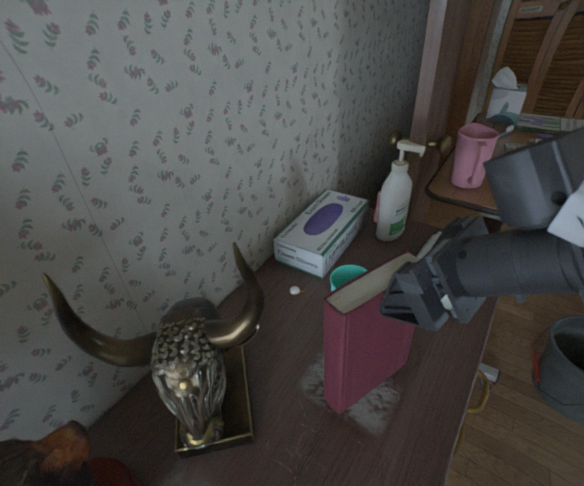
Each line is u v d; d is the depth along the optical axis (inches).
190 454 19.25
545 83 107.86
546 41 95.96
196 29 19.28
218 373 15.66
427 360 23.68
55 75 14.42
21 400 17.45
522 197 11.30
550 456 47.29
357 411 21.18
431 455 19.11
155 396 22.41
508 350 59.57
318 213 34.46
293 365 23.75
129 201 19.05
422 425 20.39
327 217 34.08
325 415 21.08
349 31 32.96
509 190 11.54
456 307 13.71
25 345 16.69
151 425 20.97
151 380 23.30
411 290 14.00
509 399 52.99
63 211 16.29
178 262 23.45
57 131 15.07
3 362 16.20
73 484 14.05
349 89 36.48
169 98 19.20
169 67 18.63
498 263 12.68
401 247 32.91
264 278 30.36
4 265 14.95
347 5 31.31
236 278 29.62
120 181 18.27
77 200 16.69
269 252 32.86
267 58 24.75
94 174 17.01
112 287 19.78
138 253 20.57
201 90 20.83
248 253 29.98
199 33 19.52
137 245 20.34
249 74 23.74
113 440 20.36
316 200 35.12
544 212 11.06
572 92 98.95
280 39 25.28
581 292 11.55
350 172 43.39
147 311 22.50
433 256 13.83
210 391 15.40
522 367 56.99
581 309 65.67
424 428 20.25
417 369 23.19
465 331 25.36
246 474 18.75
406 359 23.20
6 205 14.36
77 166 16.22
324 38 29.88
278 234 30.93
